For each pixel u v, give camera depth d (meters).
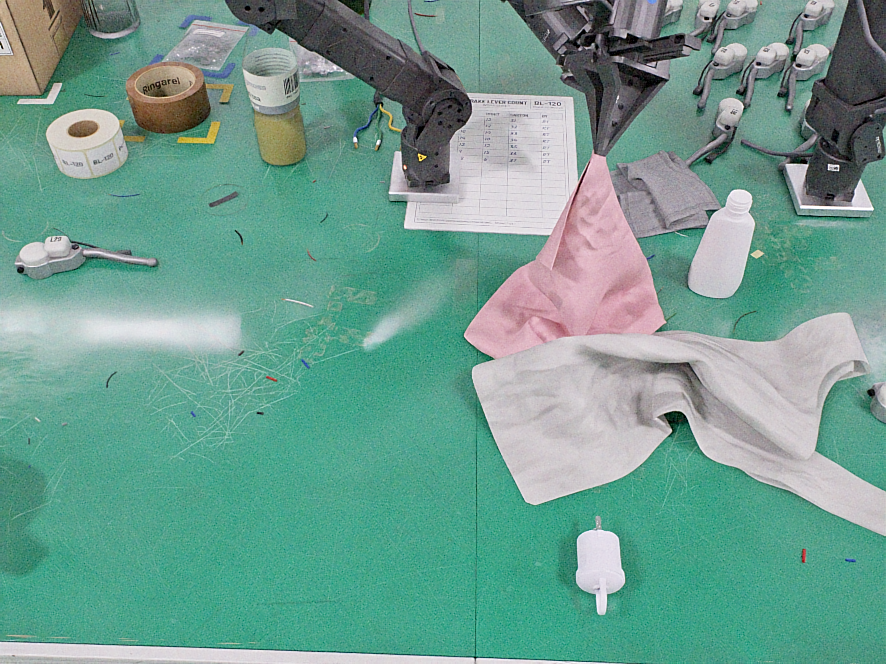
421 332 0.963
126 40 1.378
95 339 0.957
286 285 1.013
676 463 0.848
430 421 0.882
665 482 0.834
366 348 0.948
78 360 0.936
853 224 1.083
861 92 0.966
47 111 1.247
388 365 0.931
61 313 0.983
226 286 1.012
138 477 0.838
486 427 0.877
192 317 0.979
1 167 1.161
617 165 1.150
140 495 0.825
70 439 0.868
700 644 0.729
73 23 1.389
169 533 0.798
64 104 1.259
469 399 0.901
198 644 0.729
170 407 0.894
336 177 1.147
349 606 0.751
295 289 1.008
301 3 0.900
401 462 0.849
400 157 1.149
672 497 0.823
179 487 0.830
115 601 0.754
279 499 0.821
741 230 0.922
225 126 1.224
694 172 1.154
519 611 0.748
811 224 1.083
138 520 0.807
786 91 1.275
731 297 0.999
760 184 1.136
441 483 0.833
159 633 0.735
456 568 0.774
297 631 0.736
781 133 1.211
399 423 0.880
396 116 1.240
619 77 0.753
